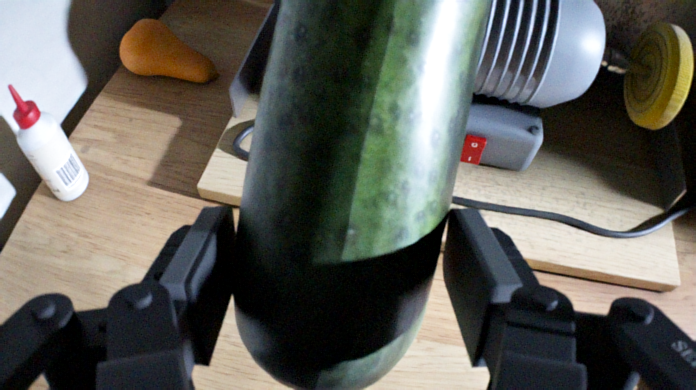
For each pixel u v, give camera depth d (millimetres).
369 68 90
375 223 94
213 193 390
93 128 448
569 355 63
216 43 535
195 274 84
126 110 464
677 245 404
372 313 97
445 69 96
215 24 558
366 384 106
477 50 106
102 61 523
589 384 72
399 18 89
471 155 396
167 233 383
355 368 98
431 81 94
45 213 383
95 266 358
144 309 71
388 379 325
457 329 350
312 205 94
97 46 504
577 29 299
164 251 98
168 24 557
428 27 91
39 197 393
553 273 382
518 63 317
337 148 92
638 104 359
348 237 94
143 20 454
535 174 417
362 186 93
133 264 363
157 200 402
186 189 410
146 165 423
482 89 350
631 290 374
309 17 94
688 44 301
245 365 324
